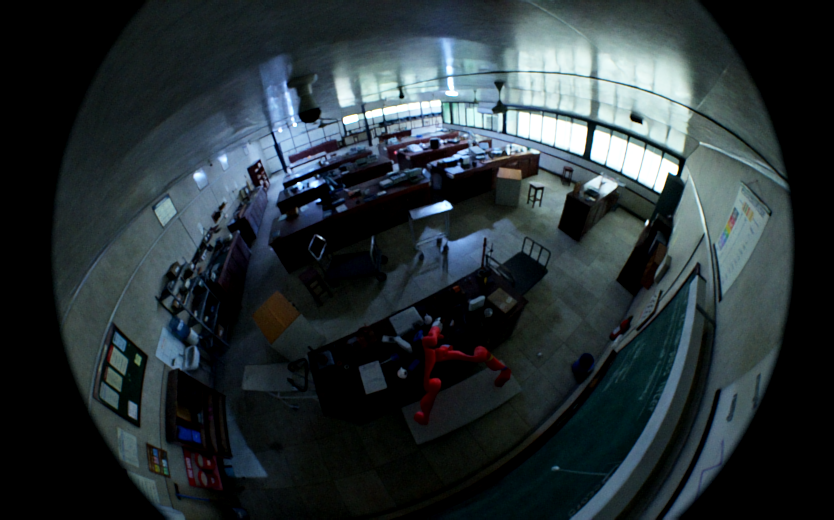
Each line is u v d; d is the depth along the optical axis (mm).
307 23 136
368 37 252
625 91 534
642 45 92
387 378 1707
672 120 701
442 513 670
